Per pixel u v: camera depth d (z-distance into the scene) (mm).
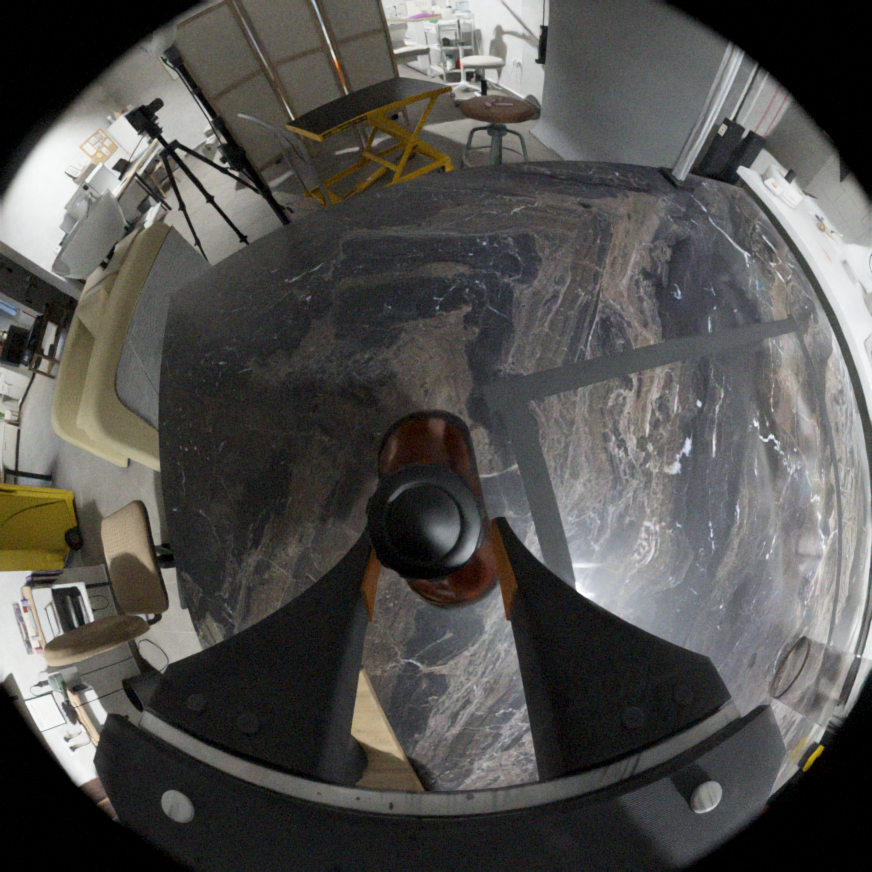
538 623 59
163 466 334
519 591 71
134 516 787
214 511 313
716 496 255
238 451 321
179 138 1904
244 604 292
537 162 353
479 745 238
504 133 1005
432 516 78
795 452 241
